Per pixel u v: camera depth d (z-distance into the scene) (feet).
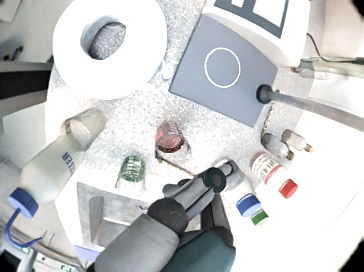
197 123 0.803
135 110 0.713
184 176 0.943
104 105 0.671
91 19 0.374
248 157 0.993
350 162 0.454
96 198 1.170
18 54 2.038
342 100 0.607
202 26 0.540
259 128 0.904
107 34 0.533
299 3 0.360
